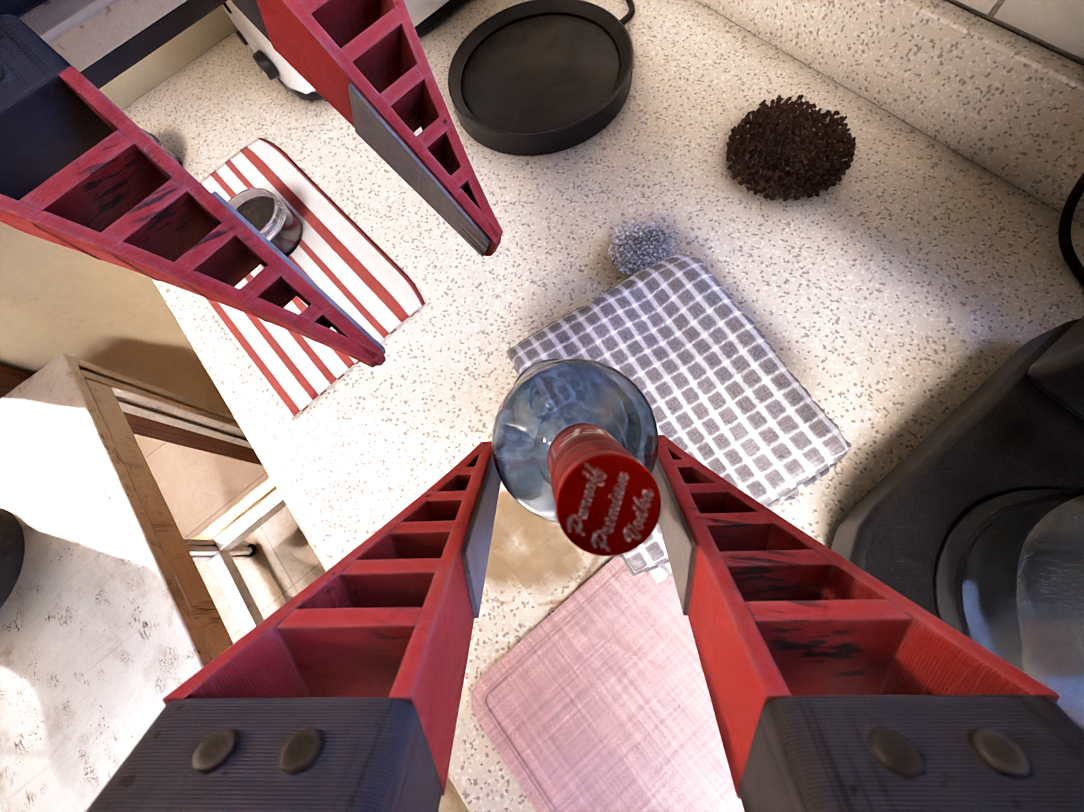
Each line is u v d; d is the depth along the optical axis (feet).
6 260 1.826
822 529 0.976
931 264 1.113
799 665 0.221
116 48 0.342
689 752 0.885
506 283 1.265
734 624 0.205
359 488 1.148
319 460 1.186
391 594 0.260
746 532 0.277
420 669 0.193
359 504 1.136
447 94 1.510
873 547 0.831
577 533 0.198
